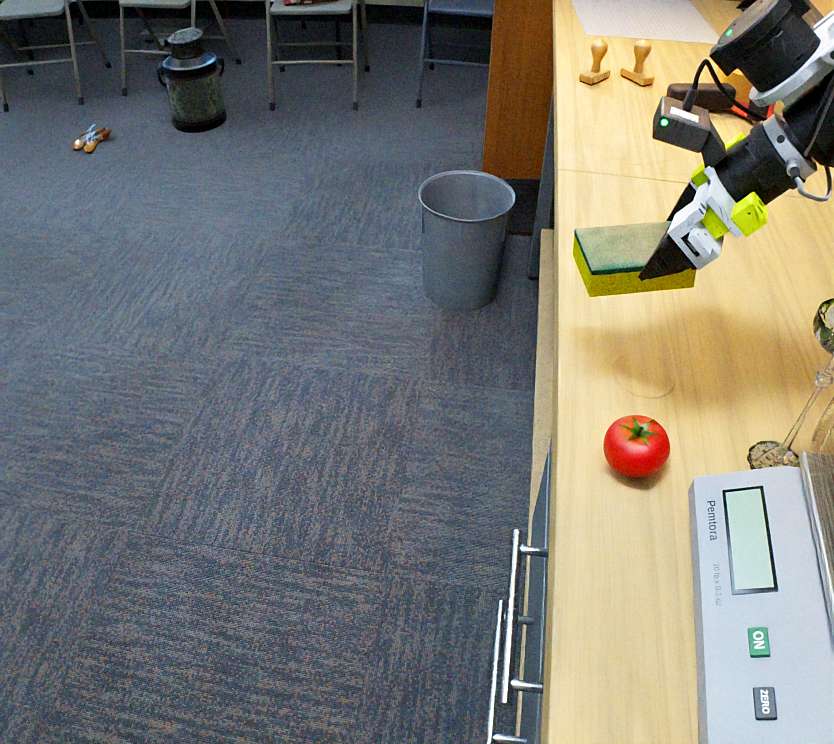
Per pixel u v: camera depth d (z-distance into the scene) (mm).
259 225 2540
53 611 1487
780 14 476
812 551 515
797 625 478
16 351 2074
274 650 1442
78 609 1493
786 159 533
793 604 490
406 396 1953
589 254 641
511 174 2327
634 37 1446
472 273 2097
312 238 2481
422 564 1590
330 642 1457
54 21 4273
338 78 3488
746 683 465
